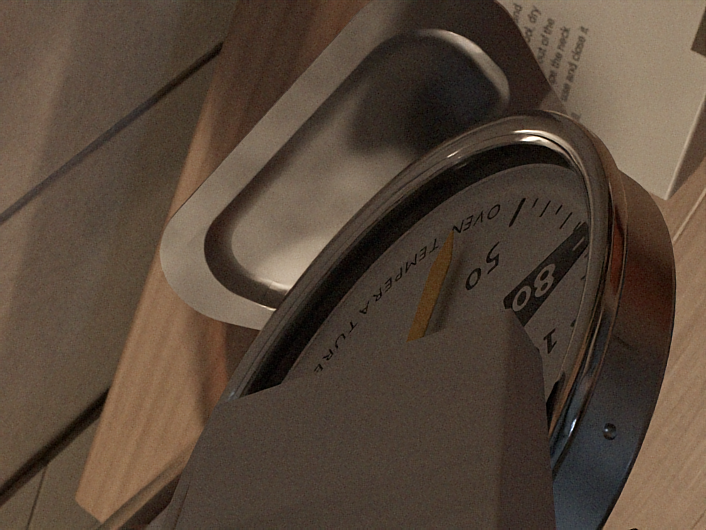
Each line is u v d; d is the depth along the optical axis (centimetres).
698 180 44.8
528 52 17.7
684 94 41.7
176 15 53.6
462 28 17.6
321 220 19.3
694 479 50.1
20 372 62.1
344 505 12.8
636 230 14.8
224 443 14.1
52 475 71.2
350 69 18.0
